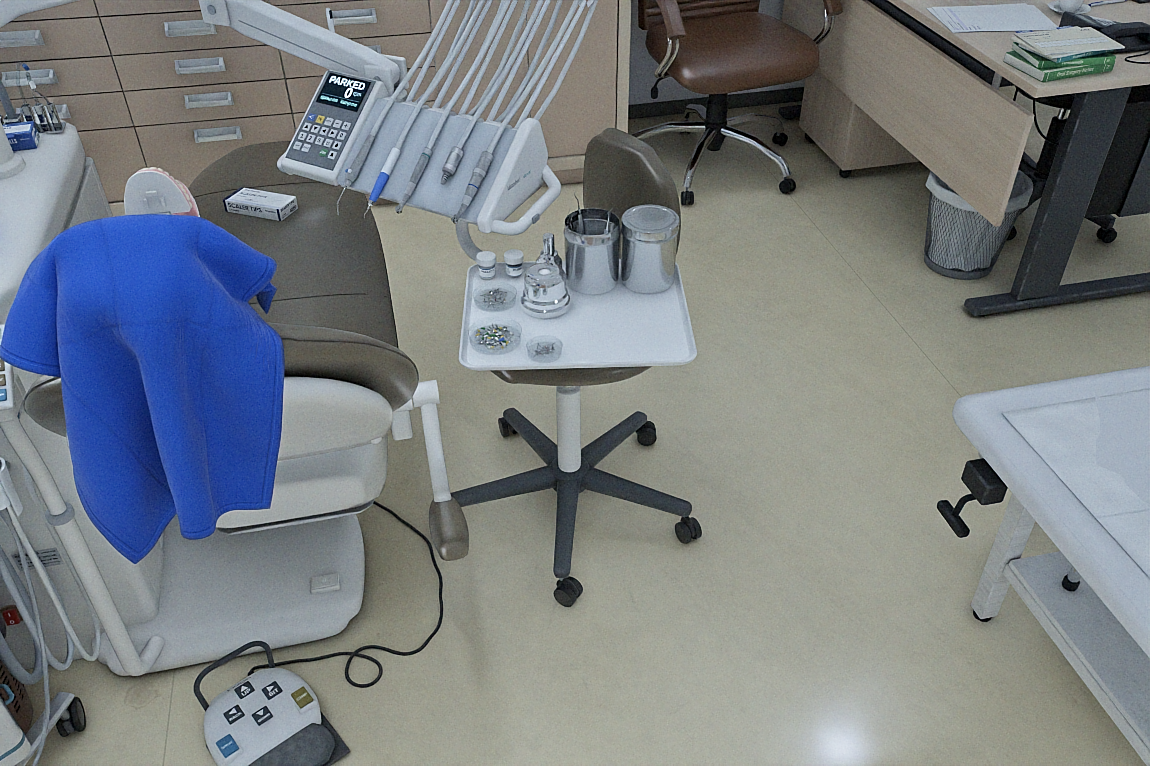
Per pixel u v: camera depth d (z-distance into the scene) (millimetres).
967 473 1681
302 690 1874
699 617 2094
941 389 2695
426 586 2163
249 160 2577
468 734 1881
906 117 3079
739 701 1935
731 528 2294
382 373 1453
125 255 974
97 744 1874
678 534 2258
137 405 1066
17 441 1494
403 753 1852
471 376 2749
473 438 2544
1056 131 3283
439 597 2131
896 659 2011
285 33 1930
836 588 2155
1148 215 3440
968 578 2177
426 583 2169
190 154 3237
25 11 1701
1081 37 2523
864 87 3307
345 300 2078
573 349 1621
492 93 1817
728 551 2239
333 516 1992
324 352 1307
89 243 969
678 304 1724
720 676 1980
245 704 1848
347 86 1890
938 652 2025
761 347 2850
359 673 1989
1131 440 1608
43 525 1794
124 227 978
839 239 3329
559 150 3527
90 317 974
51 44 2950
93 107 3082
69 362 994
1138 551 1424
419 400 1875
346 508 1923
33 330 984
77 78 3022
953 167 2870
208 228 1012
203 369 1046
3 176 1773
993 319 2955
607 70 3386
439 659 2014
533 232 3377
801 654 2021
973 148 2764
